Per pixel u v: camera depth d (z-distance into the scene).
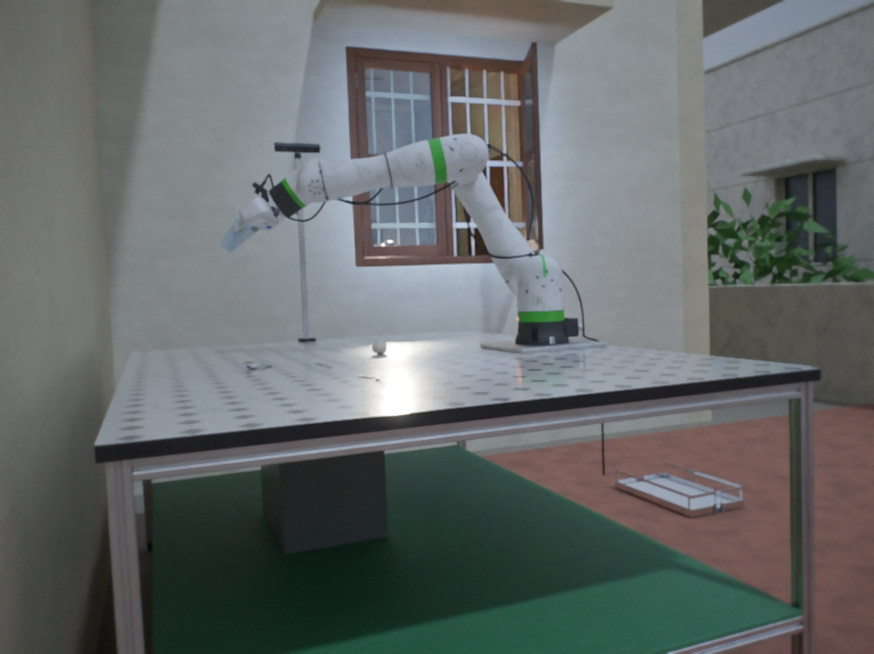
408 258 3.777
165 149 3.319
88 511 1.878
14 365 1.037
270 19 3.468
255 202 2.081
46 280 1.397
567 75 4.068
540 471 3.440
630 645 1.313
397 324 3.755
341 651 1.334
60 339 1.545
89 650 1.704
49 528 1.253
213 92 3.386
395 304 3.747
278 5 3.479
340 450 1.066
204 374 1.737
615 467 3.456
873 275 7.676
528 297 2.053
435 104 3.803
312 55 3.547
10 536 0.942
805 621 1.424
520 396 1.203
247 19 3.429
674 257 4.379
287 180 2.121
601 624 1.399
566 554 1.767
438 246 3.838
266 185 3.489
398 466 2.711
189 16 3.335
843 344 4.958
